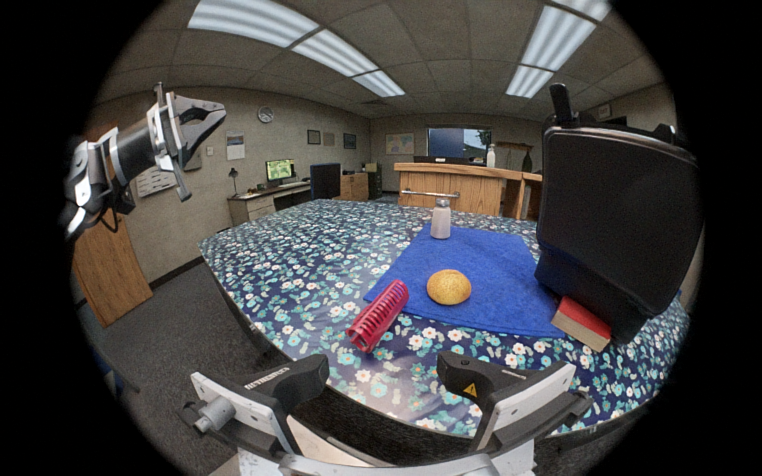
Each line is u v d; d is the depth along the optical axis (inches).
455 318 8.89
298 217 29.20
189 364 17.84
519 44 32.43
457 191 35.56
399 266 14.41
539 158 133.14
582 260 5.54
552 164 6.41
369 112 167.86
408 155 194.45
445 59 60.96
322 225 24.85
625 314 2.75
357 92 110.48
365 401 4.93
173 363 14.85
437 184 36.89
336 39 44.86
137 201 26.36
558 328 6.24
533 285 10.34
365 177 171.72
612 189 3.39
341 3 24.36
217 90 49.74
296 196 115.66
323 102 123.58
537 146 129.89
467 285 9.99
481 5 19.66
